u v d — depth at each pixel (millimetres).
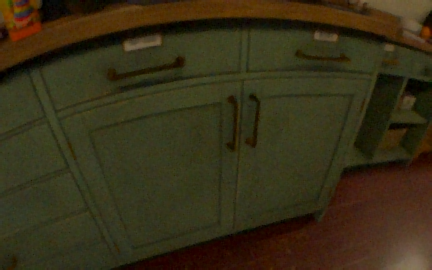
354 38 506
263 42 491
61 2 435
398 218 1247
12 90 400
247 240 1179
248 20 440
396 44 727
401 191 1363
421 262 1098
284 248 1152
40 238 760
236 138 665
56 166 594
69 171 624
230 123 664
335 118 744
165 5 354
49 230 749
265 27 460
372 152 1303
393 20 951
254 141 690
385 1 857
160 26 410
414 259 1108
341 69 588
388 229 1206
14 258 774
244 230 1180
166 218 902
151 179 747
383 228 1209
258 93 608
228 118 649
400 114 1179
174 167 739
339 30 483
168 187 793
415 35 761
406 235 1185
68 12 470
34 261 830
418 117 1189
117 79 448
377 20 433
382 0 854
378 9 909
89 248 879
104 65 443
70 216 743
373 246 1151
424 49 719
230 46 485
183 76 520
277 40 492
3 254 746
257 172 856
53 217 717
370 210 1274
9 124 456
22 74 384
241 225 1059
